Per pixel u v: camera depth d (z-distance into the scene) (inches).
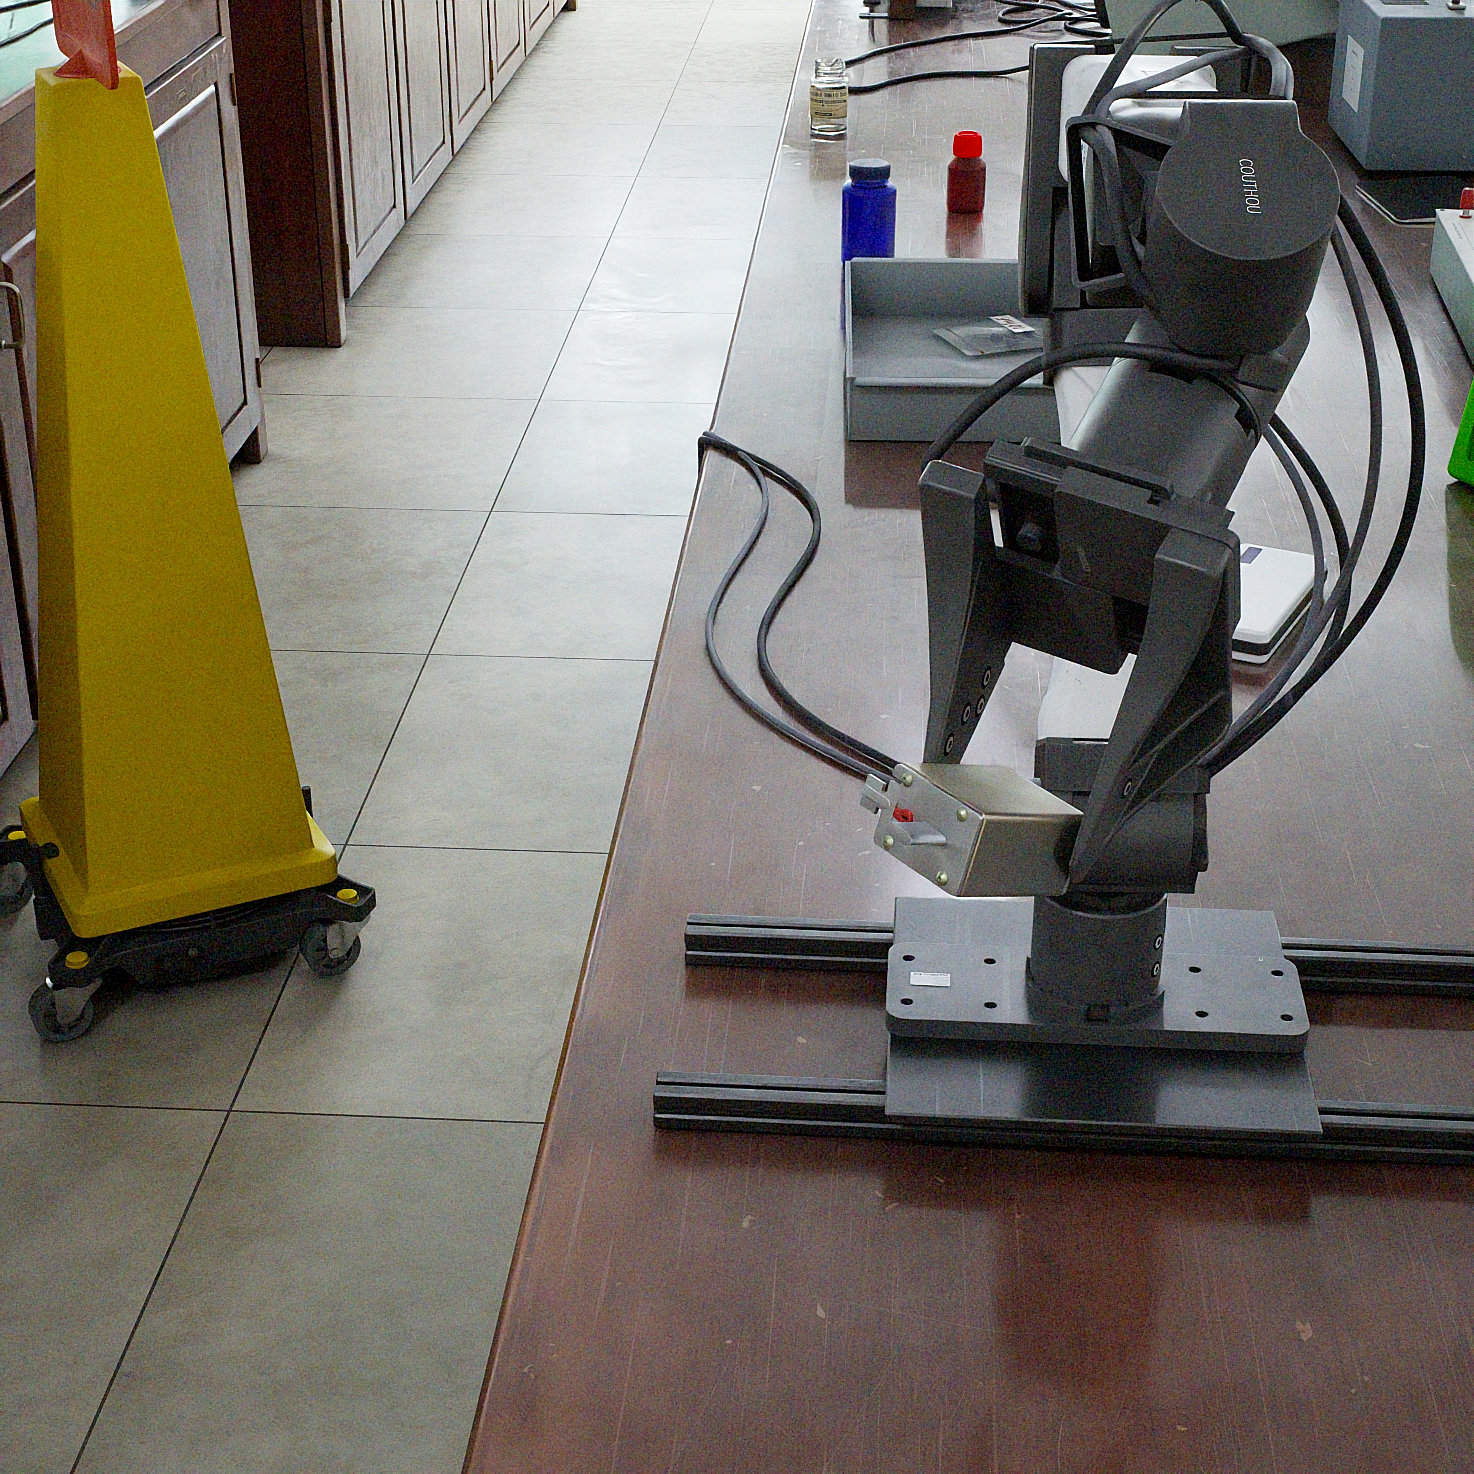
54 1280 96.42
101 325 103.35
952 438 33.63
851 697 62.22
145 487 106.28
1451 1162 44.61
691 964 50.84
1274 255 30.26
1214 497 32.37
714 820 56.40
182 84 155.11
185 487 107.06
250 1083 108.45
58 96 99.81
